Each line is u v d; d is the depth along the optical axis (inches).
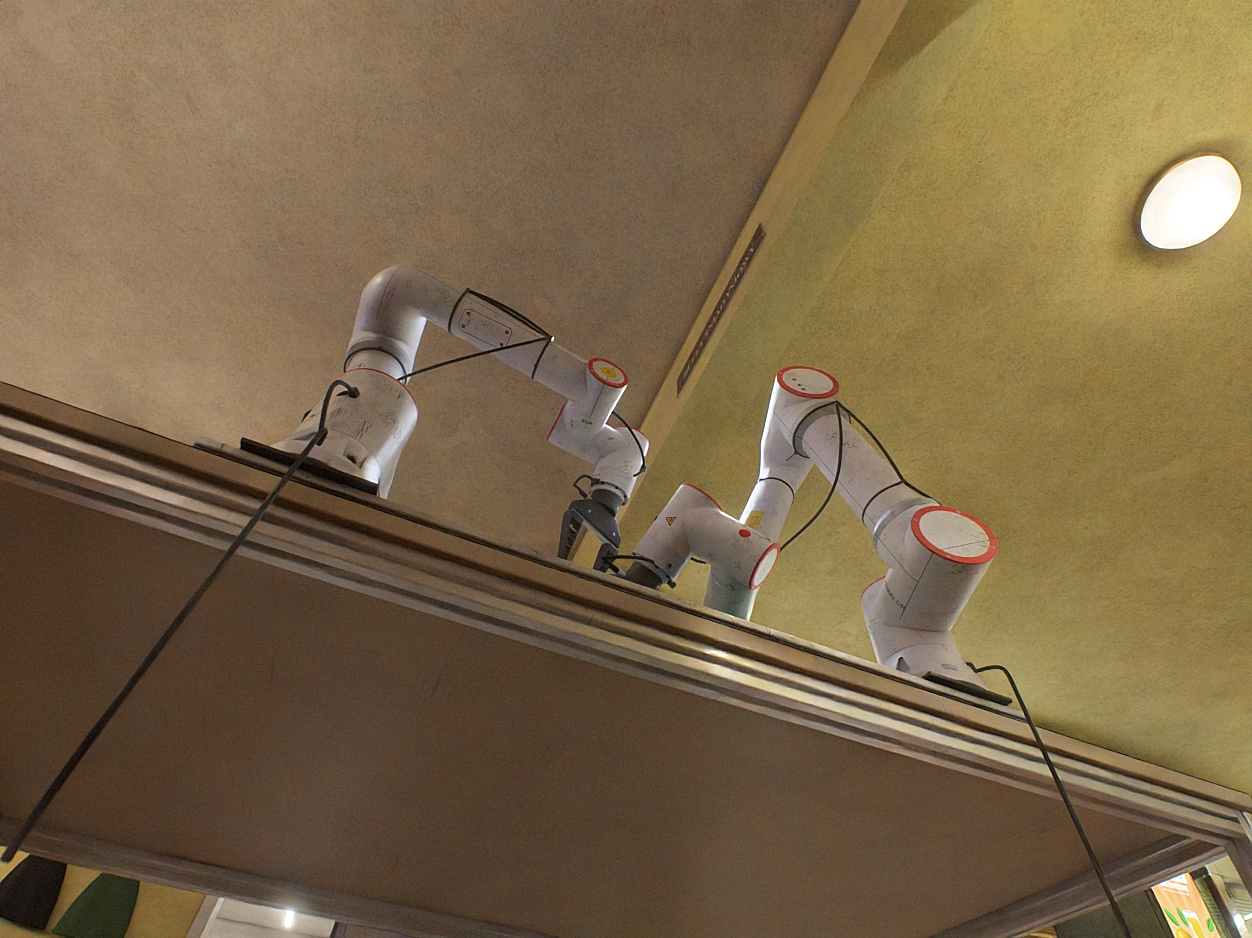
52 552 26.63
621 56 75.13
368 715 33.49
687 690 27.69
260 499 23.93
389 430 30.79
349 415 29.33
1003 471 104.21
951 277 84.64
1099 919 118.07
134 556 26.50
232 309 98.34
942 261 83.38
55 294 98.06
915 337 90.32
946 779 34.75
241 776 38.95
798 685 28.76
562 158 82.58
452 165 83.73
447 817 40.96
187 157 84.49
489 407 107.52
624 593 27.67
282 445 26.08
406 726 33.98
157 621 29.30
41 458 21.42
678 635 27.74
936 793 35.80
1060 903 42.59
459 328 43.51
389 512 26.43
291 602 27.86
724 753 34.03
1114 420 97.06
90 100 80.43
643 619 27.31
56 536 25.98
